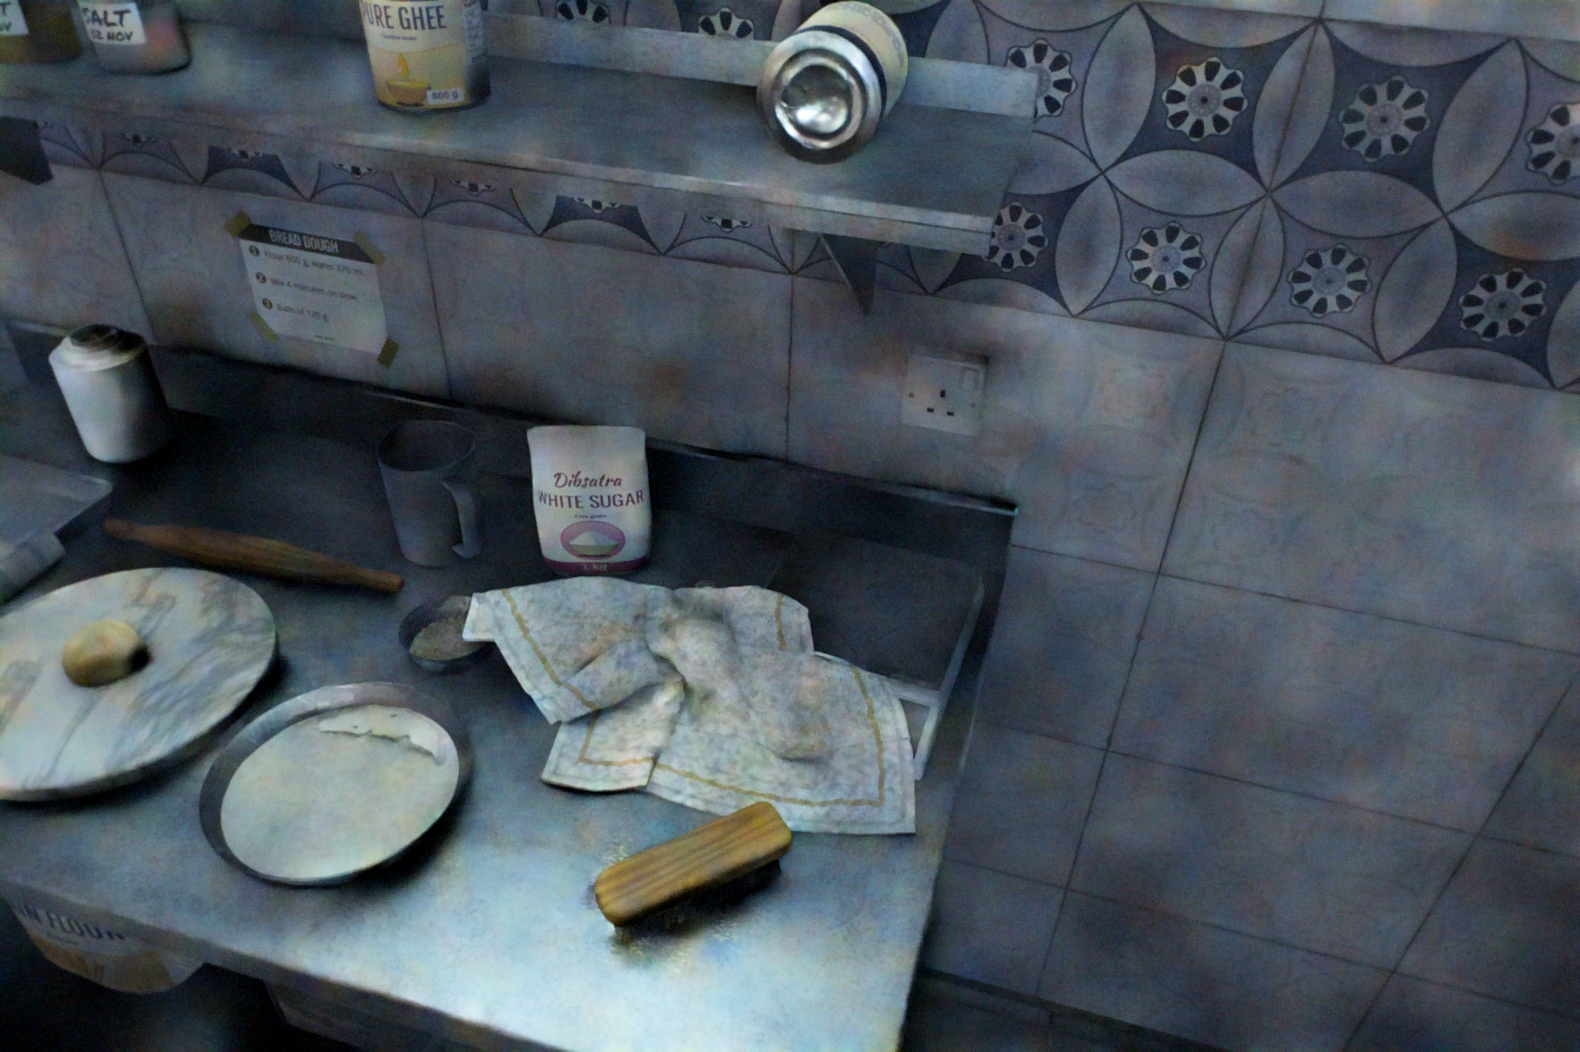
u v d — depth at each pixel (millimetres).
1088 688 1432
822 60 867
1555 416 1077
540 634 1141
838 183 880
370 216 1327
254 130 969
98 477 1426
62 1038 1539
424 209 1301
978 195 868
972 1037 1789
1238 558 1263
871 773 1049
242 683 1097
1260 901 1564
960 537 1309
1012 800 1588
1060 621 1383
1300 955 1604
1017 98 1022
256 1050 1534
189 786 1040
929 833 1023
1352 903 1517
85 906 943
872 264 1142
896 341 1228
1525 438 1096
